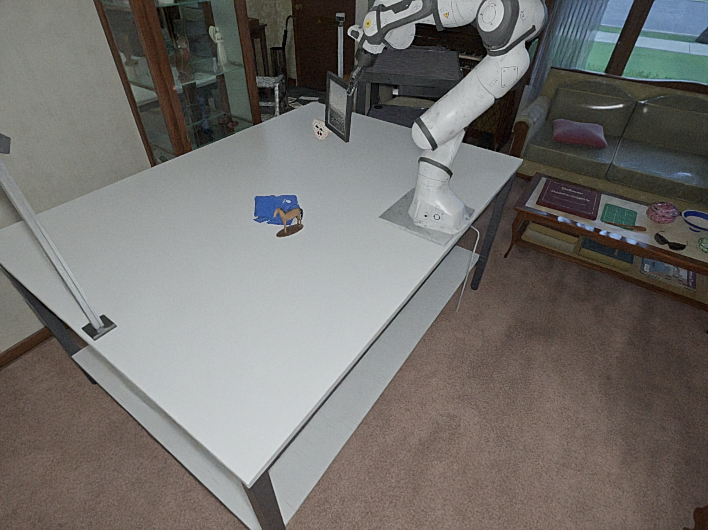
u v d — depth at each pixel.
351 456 1.601
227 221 1.388
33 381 1.823
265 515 0.908
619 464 1.603
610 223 2.182
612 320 2.206
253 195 1.526
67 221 1.364
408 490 1.509
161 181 1.591
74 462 1.555
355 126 2.087
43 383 1.816
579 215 2.256
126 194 1.509
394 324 1.838
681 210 2.688
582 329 2.150
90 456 1.574
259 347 0.976
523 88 3.700
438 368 1.934
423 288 2.029
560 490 1.522
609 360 1.997
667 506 1.488
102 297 1.092
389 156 1.820
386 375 1.627
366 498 1.484
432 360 1.970
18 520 1.399
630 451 1.644
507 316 2.209
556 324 2.173
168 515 1.424
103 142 1.878
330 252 1.270
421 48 2.581
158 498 1.465
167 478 1.519
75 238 1.292
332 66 4.855
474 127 3.923
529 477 1.556
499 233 2.820
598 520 1.446
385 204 1.501
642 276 2.289
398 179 1.654
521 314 2.224
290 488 1.289
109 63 1.770
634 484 1.545
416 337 1.783
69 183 1.821
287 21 4.689
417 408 1.769
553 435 1.689
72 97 1.700
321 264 1.224
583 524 1.435
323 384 0.902
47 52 1.569
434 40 3.734
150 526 1.396
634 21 3.198
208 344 0.979
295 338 1.001
